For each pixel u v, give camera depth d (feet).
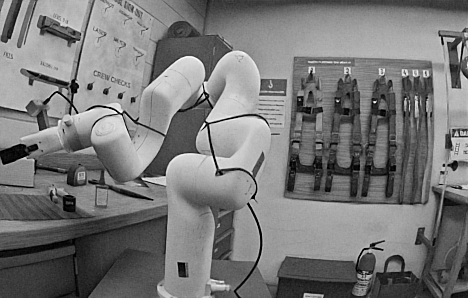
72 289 1.679
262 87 7.380
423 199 5.094
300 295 4.747
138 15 5.399
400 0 6.350
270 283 6.255
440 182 4.980
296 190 6.515
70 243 1.722
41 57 3.365
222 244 6.294
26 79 3.143
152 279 1.766
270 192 6.796
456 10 5.627
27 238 1.297
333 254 5.874
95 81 4.432
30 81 3.201
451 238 4.696
